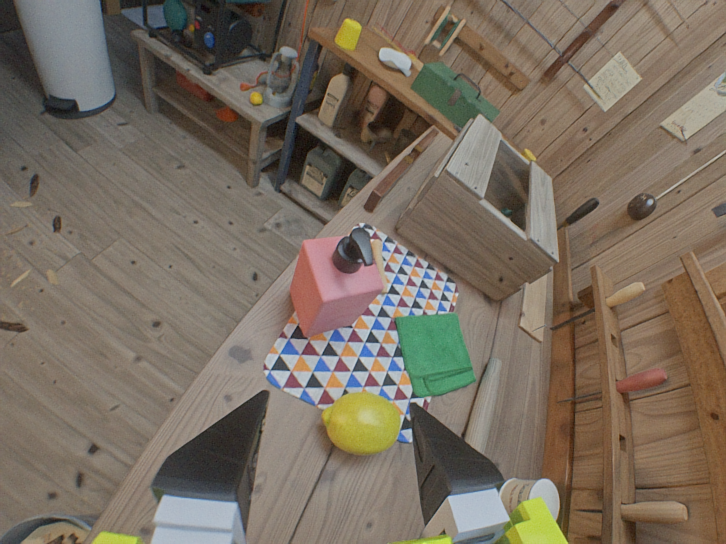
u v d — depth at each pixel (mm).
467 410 455
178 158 1128
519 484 400
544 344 663
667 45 798
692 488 277
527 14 887
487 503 95
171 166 1091
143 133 1050
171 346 835
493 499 97
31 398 483
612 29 832
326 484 290
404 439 369
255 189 1332
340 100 1049
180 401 242
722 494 236
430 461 111
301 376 333
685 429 332
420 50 1086
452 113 952
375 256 477
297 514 256
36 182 666
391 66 909
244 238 1191
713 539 221
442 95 916
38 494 399
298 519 254
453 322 514
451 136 951
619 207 783
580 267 791
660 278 525
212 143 1280
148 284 861
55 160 740
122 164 939
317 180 1382
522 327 630
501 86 1119
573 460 458
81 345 639
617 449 353
